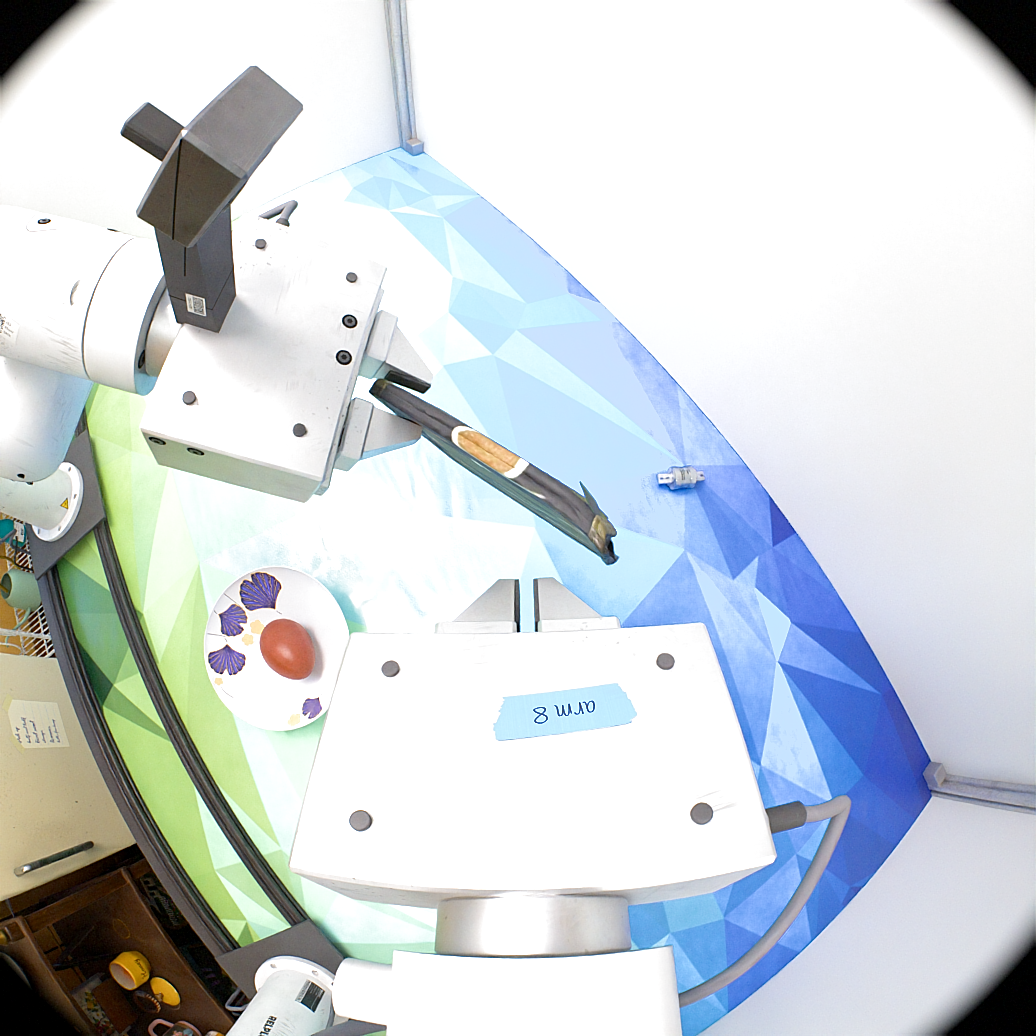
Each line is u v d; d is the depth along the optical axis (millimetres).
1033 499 237
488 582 525
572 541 545
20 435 154
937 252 224
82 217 462
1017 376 212
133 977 422
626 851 92
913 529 384
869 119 199
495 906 84
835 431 425
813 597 542
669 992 65
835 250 306
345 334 201
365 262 212
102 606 476
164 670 462
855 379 367
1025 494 243
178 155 72
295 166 682
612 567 539
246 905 381
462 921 84
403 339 239
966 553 328
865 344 336
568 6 312
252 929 370
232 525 524
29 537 465
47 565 457
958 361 257
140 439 551
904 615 443
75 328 128
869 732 488
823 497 491
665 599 531
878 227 256
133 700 445
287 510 535
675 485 552
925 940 257
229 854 401
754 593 539
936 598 386
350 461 215
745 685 504
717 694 126
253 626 476
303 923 364
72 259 118
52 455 179
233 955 334
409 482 555
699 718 121
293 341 186
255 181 655
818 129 240
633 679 134
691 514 565
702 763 109
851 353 356
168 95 401
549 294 658
